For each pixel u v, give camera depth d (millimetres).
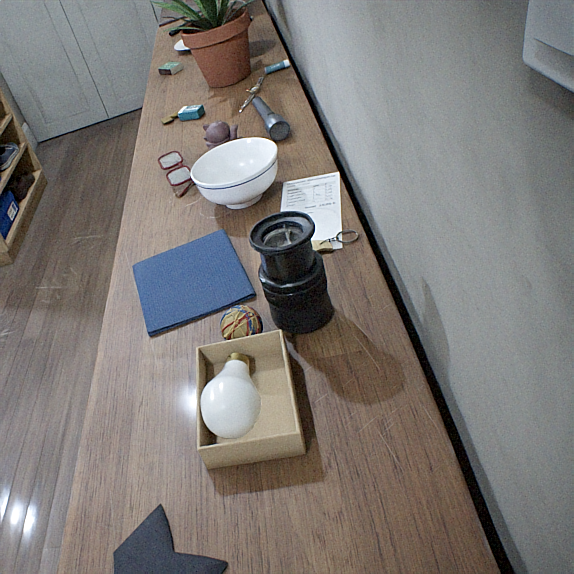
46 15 3286
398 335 512
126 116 3619
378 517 395
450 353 440
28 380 1935
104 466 516
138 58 3419
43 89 3574
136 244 795
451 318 411
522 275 253
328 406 481
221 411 454
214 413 457
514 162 231
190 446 499
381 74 441
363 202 729
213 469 474
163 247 764
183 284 676
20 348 2094
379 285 568
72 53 3418
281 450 452
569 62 159
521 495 325
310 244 508
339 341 531
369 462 430
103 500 488
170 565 421
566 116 181
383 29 393
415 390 463
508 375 305
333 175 751
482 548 353
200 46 1076
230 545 419
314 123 885
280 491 438
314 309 534
